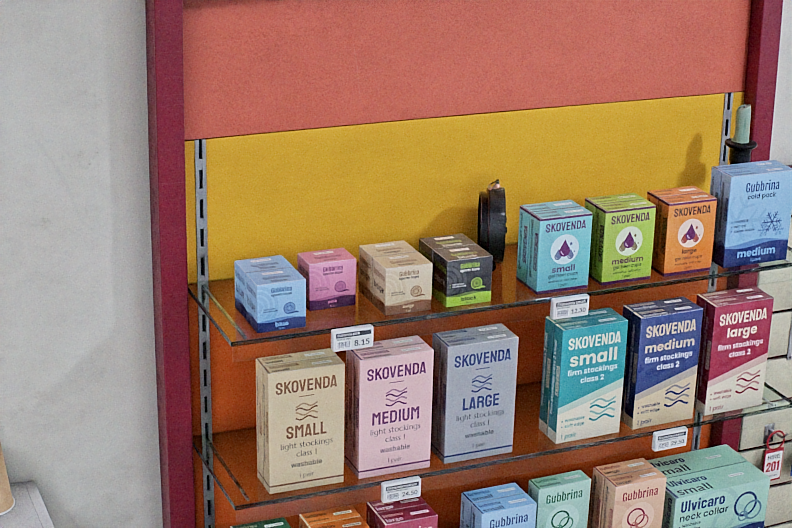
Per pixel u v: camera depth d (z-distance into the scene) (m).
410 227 2.744
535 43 2.719
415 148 2.698
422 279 2.504
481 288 2.551
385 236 2.731
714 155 2.941
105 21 2.443
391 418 2.567
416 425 2.590
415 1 2.608
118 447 2.694
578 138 2.814
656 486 2.833
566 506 2.824
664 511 2.906
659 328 2.716
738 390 2.833
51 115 2.459
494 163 2.766
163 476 2.718
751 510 2.947
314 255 2.523
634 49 2.798
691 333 2.747
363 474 2.583
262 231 2.640
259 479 2.572
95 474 2.694
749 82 2.902
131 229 2.574
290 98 2.581
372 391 2.537
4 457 2.618
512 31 2.694
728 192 2.685
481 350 2.590
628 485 2.807
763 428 3.216
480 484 2.984
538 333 2.920
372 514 2.683
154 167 2.513
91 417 2.656
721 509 2.915
